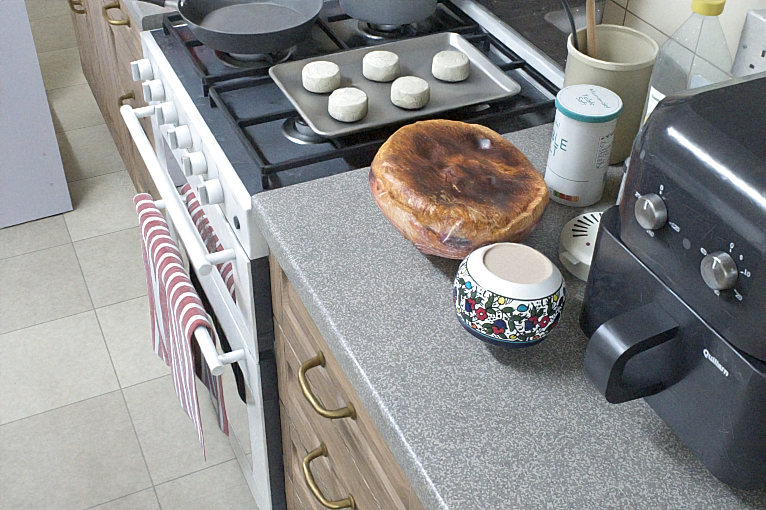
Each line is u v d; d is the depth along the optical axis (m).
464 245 1.009
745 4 1.145
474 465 0.891
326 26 1.613
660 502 0.862
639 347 0.834
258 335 1.419
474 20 1.667
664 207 0.815
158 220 1.755
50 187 2.634
